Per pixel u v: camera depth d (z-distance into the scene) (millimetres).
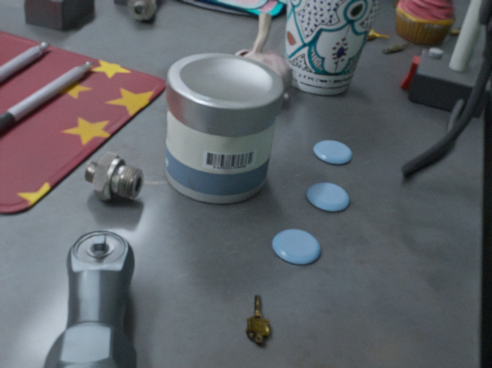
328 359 302
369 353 308
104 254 301
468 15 515
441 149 407
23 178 387
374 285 348
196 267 344
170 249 353
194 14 658
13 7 616
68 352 242
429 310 337
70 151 417
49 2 567
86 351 243
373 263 364
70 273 291
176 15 650
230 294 330
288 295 334
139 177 381
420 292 348
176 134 376
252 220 384
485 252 448
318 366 298
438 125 516
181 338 302
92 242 308
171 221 374
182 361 291
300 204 403
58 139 428
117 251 305
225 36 619
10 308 305
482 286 425
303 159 448
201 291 329
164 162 424
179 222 374
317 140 473
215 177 379
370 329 321
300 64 523
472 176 456
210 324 311
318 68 517
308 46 508
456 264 372
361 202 413
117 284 285
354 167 447
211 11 671
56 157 410
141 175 380
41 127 438
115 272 288
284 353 302
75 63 526
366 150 469
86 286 278
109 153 378
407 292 347
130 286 326
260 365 294
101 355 242
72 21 595
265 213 391
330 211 400
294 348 305
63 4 570
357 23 491
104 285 280
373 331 320
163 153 433
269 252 361
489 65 374
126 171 371
